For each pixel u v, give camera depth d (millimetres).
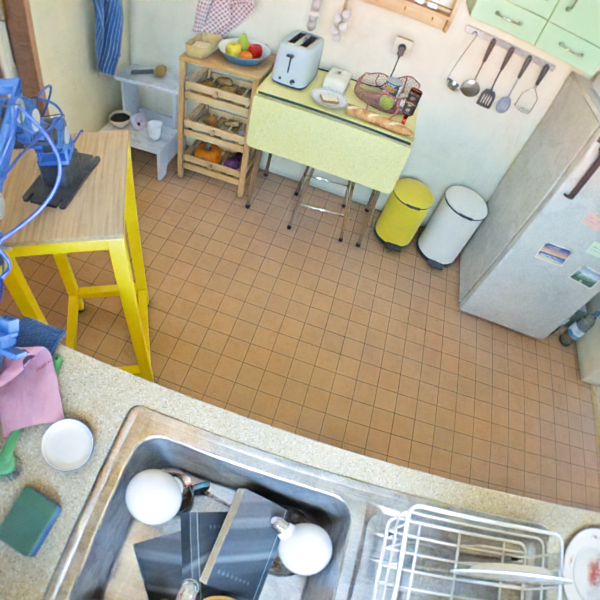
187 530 653
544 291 1910
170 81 2069
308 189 2542
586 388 2128
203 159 2237
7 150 526
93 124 2073
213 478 794
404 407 1828
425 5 1578
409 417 1804
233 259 2097
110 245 939
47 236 869
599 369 2036
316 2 1672
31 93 1575
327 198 2531
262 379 1759
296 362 1842
